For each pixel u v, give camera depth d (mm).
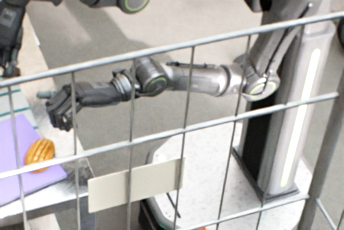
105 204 1342
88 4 2143
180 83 1979
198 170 2772
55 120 1886
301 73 2286
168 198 2689
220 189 2729
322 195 3087
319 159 1461
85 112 3257
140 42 3532
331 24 2223
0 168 1921
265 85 2088
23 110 2051
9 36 2003
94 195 1314
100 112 3263
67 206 1911
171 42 3546
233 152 2822
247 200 2709
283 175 2643
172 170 1340
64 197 1895
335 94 1332
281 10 1851
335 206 3059
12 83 1054
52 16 3600
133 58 1101
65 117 1850
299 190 2740
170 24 3619
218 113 3305
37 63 2159
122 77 1902
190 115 3287
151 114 3275
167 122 3255
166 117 3271
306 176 2791
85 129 3202
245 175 2772
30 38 2217
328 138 1412
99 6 2160
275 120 2463
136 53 1100
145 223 2800
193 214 2659
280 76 2349
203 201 2694
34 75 1062
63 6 3647
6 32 2000
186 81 1986
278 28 1159
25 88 2099
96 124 3222
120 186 1321
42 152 1922
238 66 2090
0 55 2071
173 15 3658
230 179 2758
